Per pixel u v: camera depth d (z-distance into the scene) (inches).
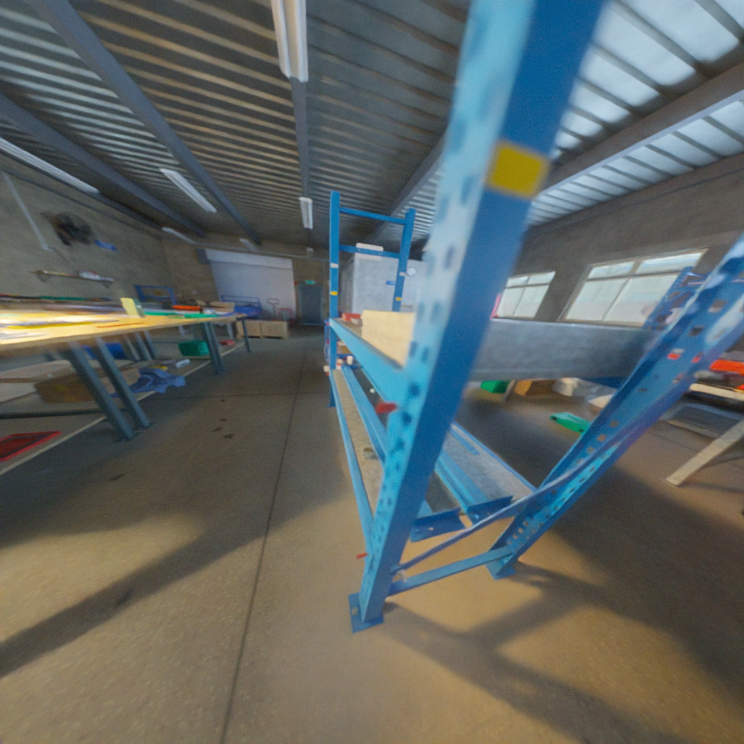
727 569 29.23
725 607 25.15
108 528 29.05
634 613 24.07
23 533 27.77
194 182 156.95
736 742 16.86
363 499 20.31
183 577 24.50
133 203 200.55
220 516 31.68
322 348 163.84
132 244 217.45
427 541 30.18
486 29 4.52
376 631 21.39
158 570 24.97
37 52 76.80
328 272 324.23
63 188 158.48
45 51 76.29
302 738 15.86
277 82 81.98
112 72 75.91
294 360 123.02
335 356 60.33
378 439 28.73
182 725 16.04
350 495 36.75
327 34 66.11
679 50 64.73
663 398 12.01
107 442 45.58
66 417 42.37
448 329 6.58
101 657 18.77
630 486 43.28
